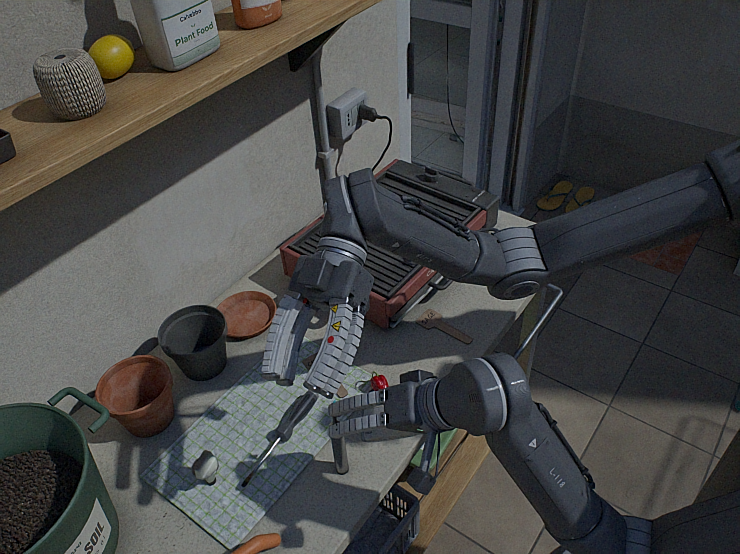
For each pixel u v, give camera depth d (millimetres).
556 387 2158
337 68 1395
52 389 1089
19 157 746
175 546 941
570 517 779
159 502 995
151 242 1146
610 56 2608
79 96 783
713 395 2102
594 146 2892
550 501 770
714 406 2070
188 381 1170
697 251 2627
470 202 1370
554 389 2153
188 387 1160
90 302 1085
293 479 1007
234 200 1284
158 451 1063
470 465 1715
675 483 1881
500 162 2765
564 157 3021
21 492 891
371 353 1197
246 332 1245
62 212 976
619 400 2107
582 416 2068
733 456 1007
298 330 789
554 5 2276
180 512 980
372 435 897
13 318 976
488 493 1888
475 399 712
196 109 1115
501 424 714
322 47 1328
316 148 1443
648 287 2488
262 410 1108
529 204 2923
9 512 869
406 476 1701
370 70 1500
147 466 1043
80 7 879
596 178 2983
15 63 836
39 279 987
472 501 1872
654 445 1977
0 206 699
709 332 2303
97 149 771
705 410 2061
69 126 796
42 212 949
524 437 730
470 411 725
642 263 2591
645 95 2616
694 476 1894
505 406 703
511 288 995
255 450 1049
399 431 868
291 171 1400
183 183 1155
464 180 1466
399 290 1184
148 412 1018
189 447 1061
